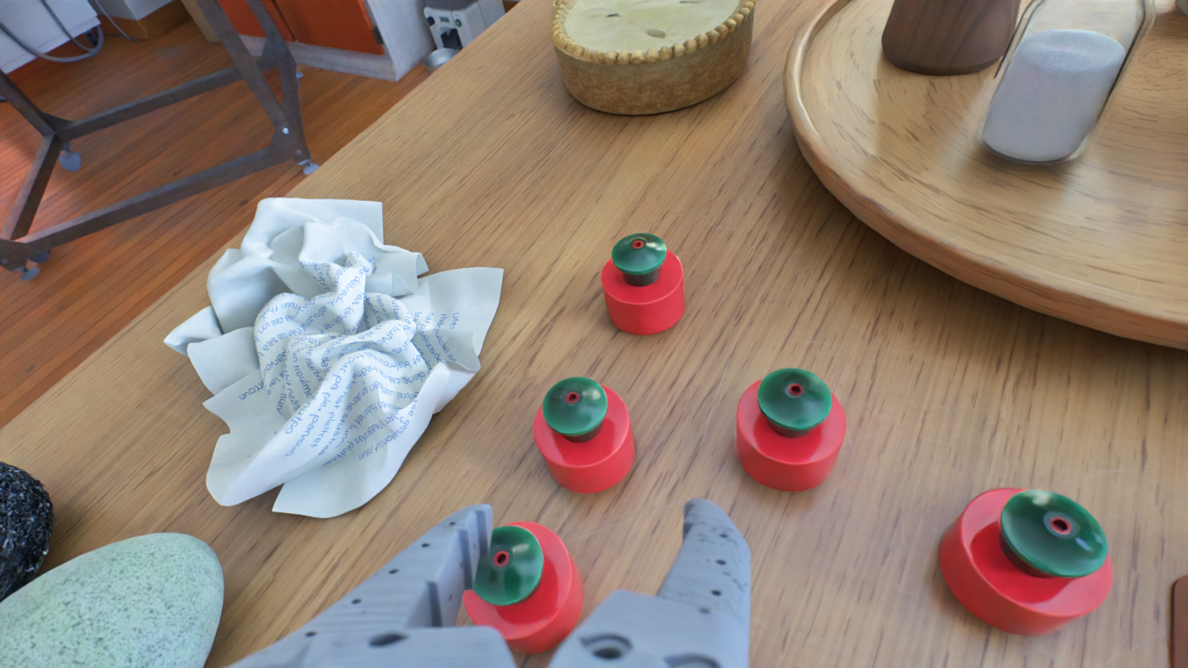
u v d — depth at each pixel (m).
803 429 0.180
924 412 0.208
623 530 0.201
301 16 2.143
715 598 0.096
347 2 1.959
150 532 0.235
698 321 0.252
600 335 0.256
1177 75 0.250
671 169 0.319
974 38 0.263
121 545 0.181
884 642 0.168
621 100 0.349
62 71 2.823
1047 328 0.220
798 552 0.187
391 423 0.212
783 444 0.189
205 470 0.249
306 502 0.226
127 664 0.160
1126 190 0.216
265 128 2.075
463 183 0.346
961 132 0.252
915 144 0.252
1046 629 0.157
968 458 0.196
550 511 0.210
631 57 0.323
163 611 0.170
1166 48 0.262
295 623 0.202
